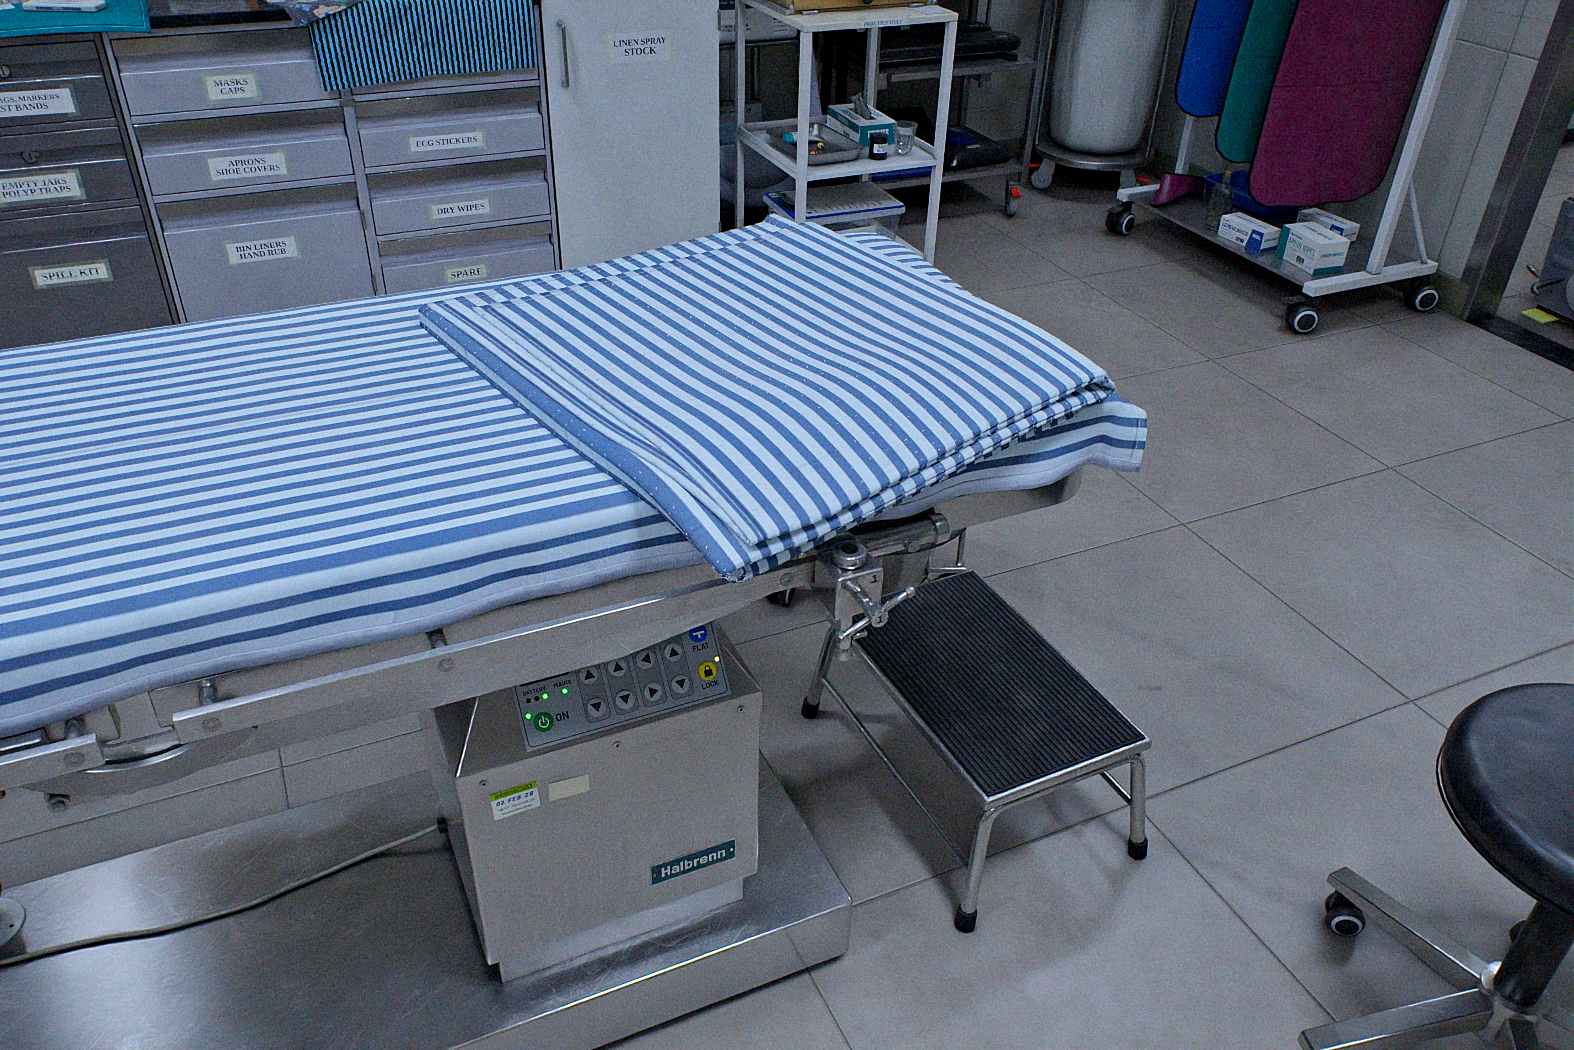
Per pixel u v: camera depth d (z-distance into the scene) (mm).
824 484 1049
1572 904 1182
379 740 1971
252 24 2625
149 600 918
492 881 1345
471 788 1257
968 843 1821
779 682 2112
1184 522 2564
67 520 1000
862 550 1091
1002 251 3833
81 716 932
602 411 1119
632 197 3194
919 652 1833
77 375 1211
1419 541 2526
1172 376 3133
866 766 1949
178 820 1821
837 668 2146
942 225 4014
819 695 2011
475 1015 1428
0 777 886
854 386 1152
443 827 1625
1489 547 2514
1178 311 3478
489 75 2884
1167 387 3081
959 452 1110
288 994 1445
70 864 1748
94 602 911
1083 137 4126
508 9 2798
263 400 1178
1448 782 1307
